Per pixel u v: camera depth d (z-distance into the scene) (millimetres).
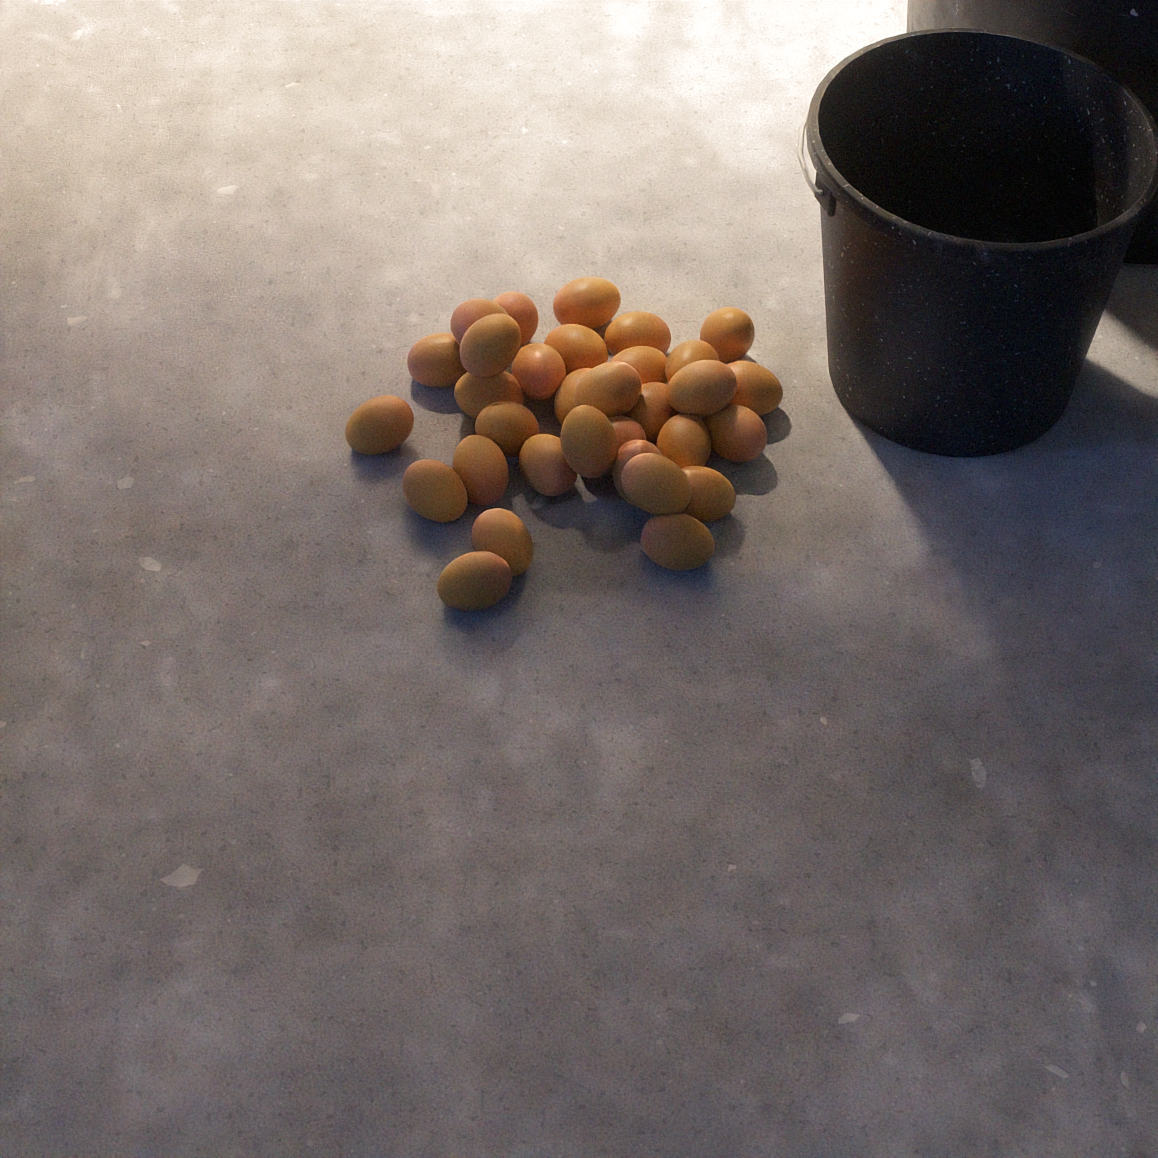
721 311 2505
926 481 2450
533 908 2133
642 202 2677
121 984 2070
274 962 2090
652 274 2610
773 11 2887
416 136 2728
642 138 2741
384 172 2690
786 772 2231
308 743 2229
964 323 2339
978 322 2337
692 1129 2011
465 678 2280
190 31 2824
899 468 2459
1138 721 2281
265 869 2146
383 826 2178
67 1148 1975
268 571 2347
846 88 2426
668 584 2357
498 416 2410
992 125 2503
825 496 2432
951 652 2321
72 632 2293
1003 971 2113
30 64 2779
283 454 2437
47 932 2097
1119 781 2239
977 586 2371
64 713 2237
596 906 2137
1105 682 2307
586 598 2343
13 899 2115
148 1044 2037
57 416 2456
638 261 2622
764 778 2226
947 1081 2046
